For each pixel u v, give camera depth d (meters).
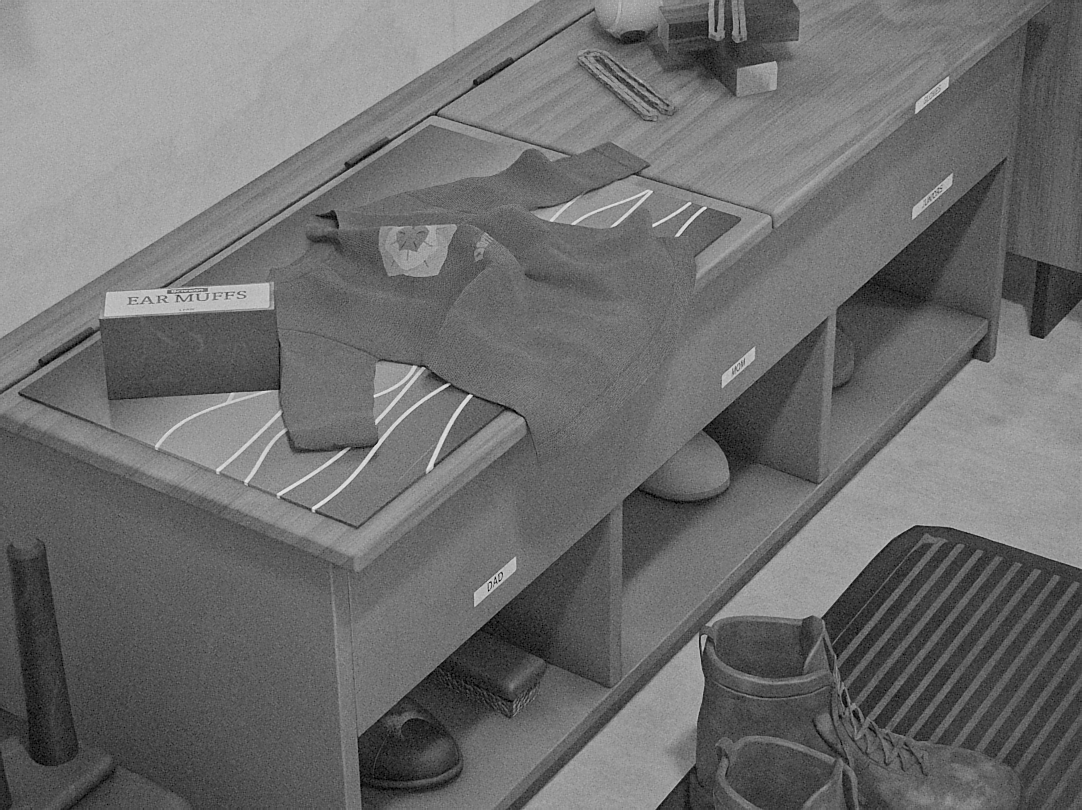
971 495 2.771
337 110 2.471
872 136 2.448
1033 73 2.876
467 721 2.381
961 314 2.971
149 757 2.184
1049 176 2.924
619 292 2.188
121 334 2.039
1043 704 2.468
